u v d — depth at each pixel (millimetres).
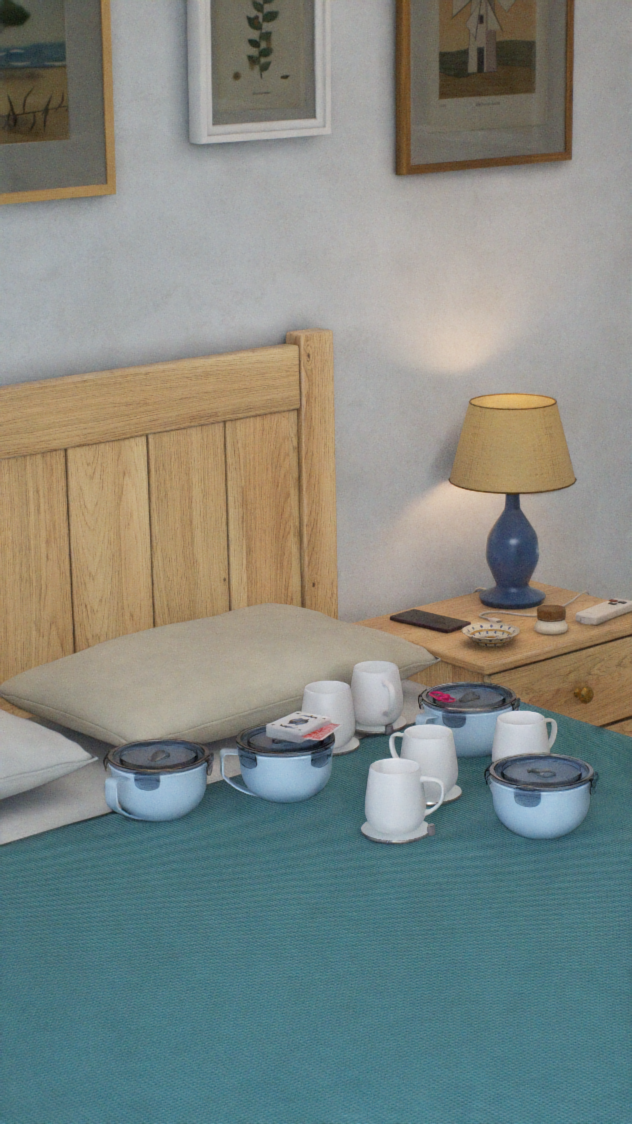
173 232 4089
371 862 3217
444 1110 2508
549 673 4296
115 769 3361
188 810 3380
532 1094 2540
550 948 2920
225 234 4164
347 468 4454
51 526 3975
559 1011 2742
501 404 4590
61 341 3978
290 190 4242
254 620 3955
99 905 3087
